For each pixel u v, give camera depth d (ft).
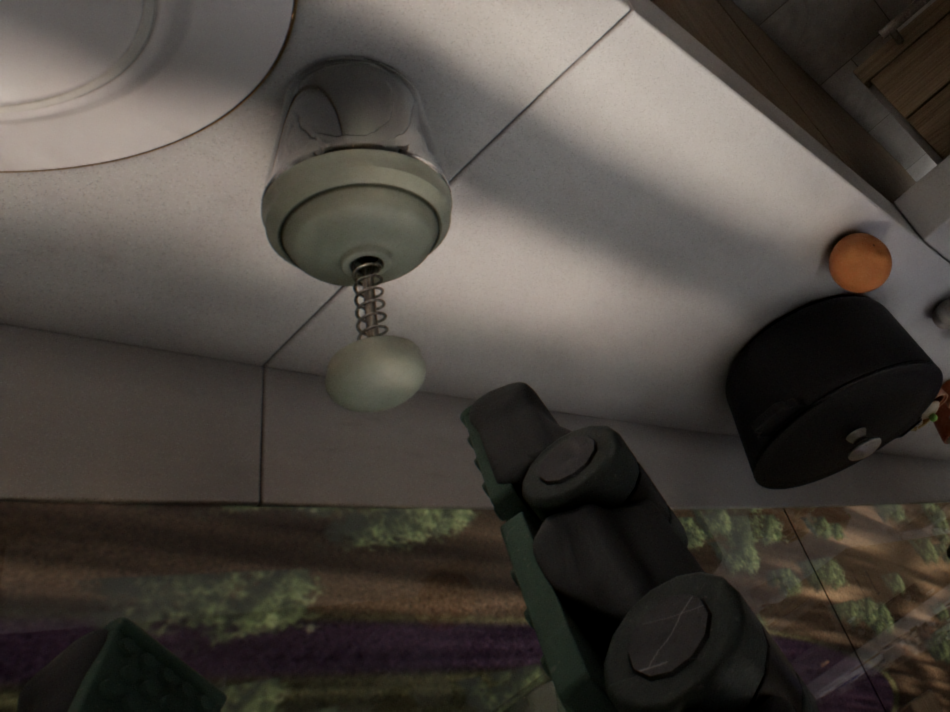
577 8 1.445
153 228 1.275
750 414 2.558
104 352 1.350
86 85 1.003
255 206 1.358
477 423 0.381
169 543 1.224
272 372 1.635
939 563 4.046
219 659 1.160
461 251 1.717
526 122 1.567
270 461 1.480
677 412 2.840
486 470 0.341
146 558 1.179
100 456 1.220
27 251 1.177
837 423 2.578
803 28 5.683
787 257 2.474
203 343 1.500
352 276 1.020
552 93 1.552
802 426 2.461
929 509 4.570
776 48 5.186
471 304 1.855
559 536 0.284
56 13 0.931
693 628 0.221
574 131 1.653
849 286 2.450
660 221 2.019
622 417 2.650
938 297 3.351
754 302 2.565
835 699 2.429
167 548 1.216
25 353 1.231
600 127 1.685
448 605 1.586
